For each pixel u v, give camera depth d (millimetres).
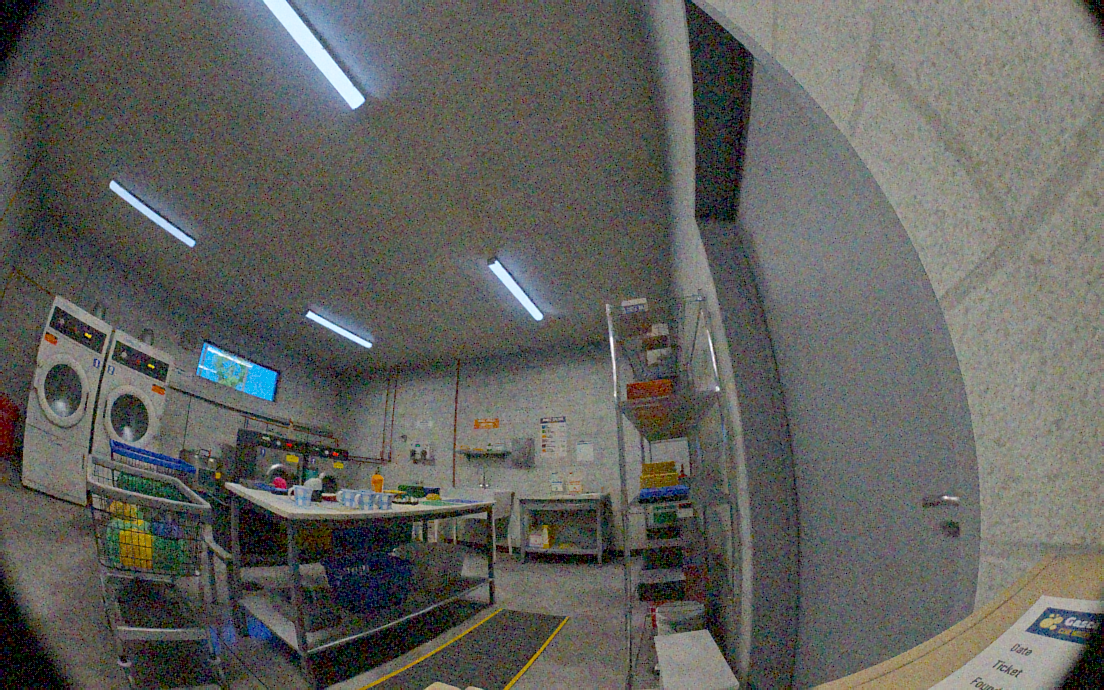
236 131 1356
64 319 834
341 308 3663
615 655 1338
